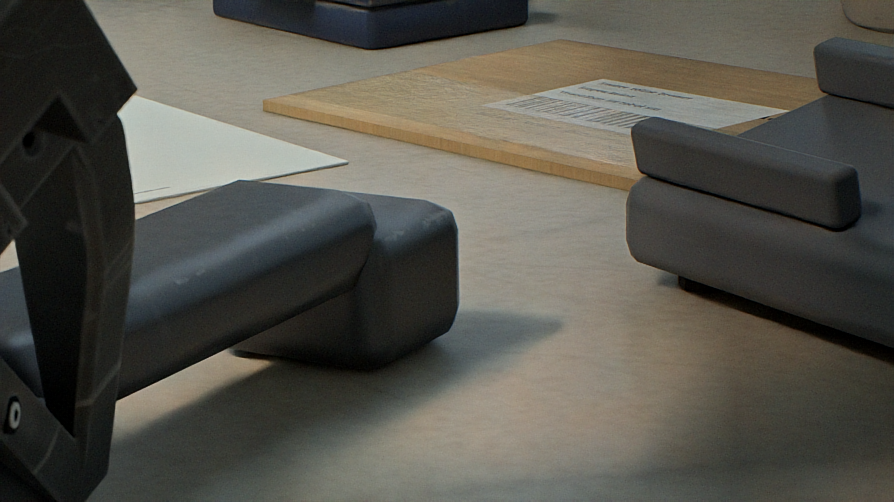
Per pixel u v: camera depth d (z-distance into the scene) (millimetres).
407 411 471
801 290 489
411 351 507
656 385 476
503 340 510
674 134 520
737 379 476
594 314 524
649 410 462
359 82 765
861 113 536
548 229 594
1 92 307
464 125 696
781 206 493
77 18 312
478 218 608
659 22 850
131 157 696
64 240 368
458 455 446
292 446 456
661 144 523
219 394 489
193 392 491
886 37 797
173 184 661
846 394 464
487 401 474
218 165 679
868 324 473
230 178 663
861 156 513
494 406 470
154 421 475
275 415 474
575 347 503
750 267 502
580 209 610
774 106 692
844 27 819
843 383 470
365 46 835
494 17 854
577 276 553
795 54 780
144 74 821
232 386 493
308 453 452
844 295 477
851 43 542
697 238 516
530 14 882
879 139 519
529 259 569
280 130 722
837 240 480
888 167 504
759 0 879
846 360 483
